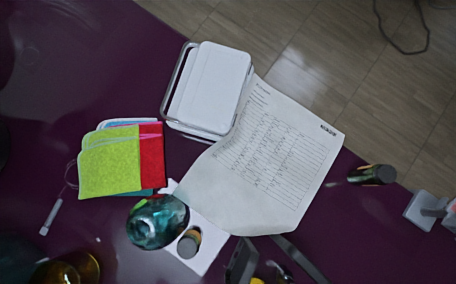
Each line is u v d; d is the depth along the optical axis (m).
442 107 1.544
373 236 0.510
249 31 1.582
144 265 0.489
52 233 0.493
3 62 0.541
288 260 0.498
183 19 1.580
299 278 0.494
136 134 0.505
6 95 0.531
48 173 0.510
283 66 1.554
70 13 0.562
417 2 1.630
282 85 1.535
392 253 0.506
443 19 1.634
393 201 0.522
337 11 1.620
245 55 0.498
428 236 0.513
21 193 0.502
